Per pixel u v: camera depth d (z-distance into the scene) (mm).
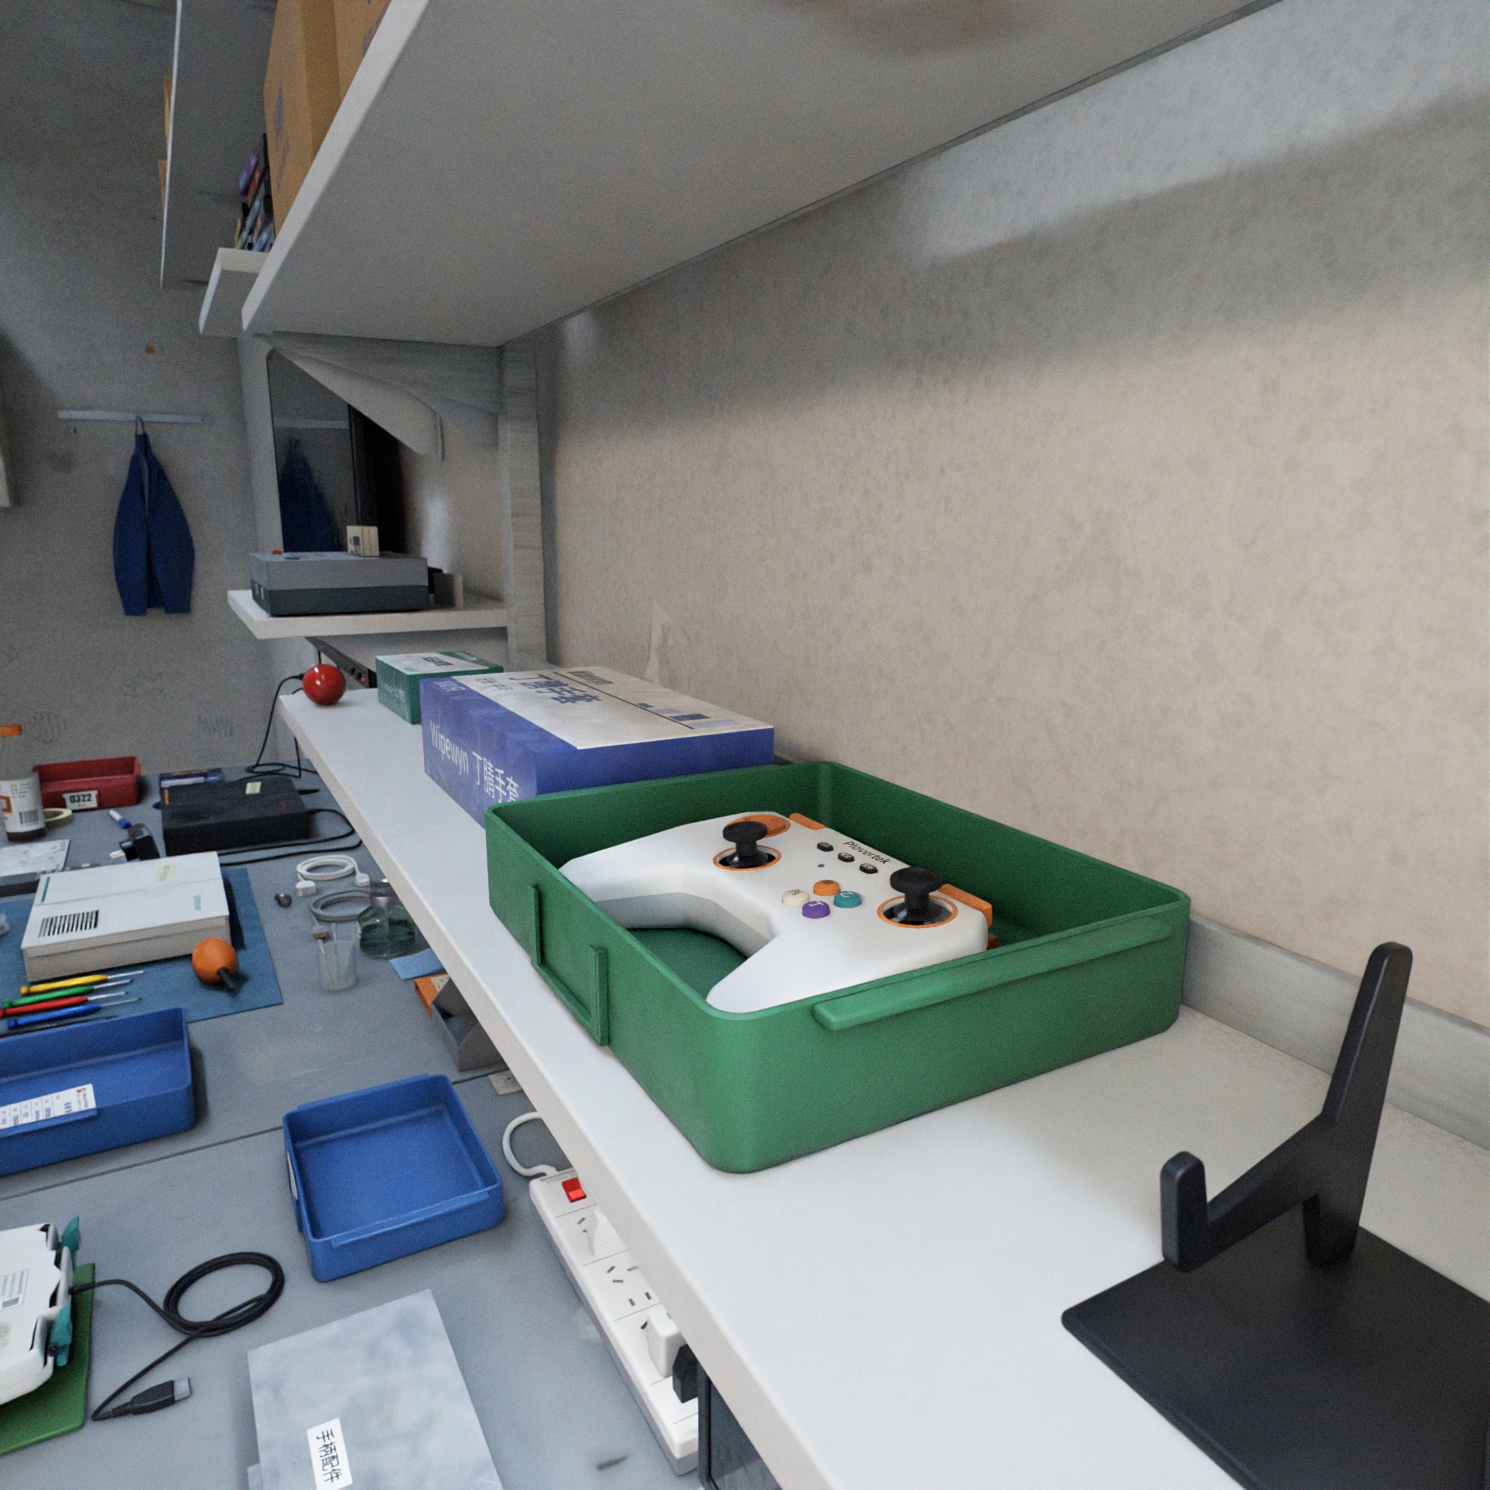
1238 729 380
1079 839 453
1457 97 298
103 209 3402
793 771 491
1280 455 355
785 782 490
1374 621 333
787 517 633
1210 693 389
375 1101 998
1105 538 424
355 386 1275
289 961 1443
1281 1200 210
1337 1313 211
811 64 337
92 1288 741
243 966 1420
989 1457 183
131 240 3454
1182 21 306
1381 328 322
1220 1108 291
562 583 995
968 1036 285
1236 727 381
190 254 1951
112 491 3564
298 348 858
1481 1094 273
